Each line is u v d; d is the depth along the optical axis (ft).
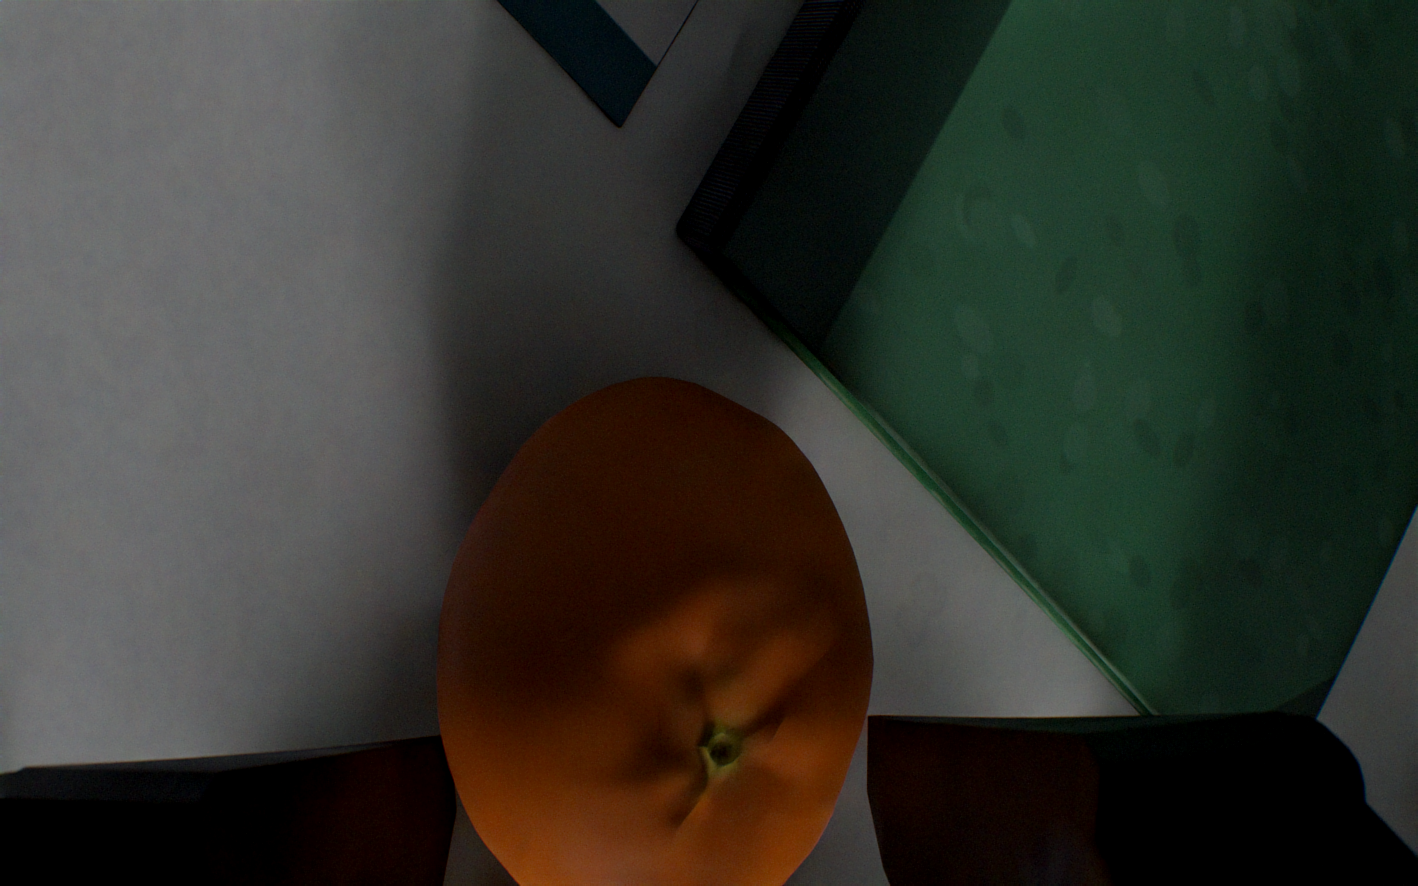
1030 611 0.760
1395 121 0.735
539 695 0.490
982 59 0.615
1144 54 0.650
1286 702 0.795
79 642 0.561
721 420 0.539
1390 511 0.801
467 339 0.603
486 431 0.616
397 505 0.606
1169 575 0.728
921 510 0.715
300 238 0.565
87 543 0.555
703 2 0.612
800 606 0.510
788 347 0.665
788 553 0.513
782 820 0.520
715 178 0.612
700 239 0.593
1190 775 0.338
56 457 0.542
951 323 0.637
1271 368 0.729
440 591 0.623
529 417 0.622
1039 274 0.651
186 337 0.555
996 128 0.625
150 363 0.551
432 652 0.627
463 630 0.519
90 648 0.564
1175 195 0.676
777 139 0.584
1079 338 0.669
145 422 0.555
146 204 0.537
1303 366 0.740
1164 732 0.351
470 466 0.616
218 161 0.545
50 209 0.521
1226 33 0.669
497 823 0.513
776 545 0.511
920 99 0.606
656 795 0.493
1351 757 0.339
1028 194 0.639
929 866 0.493
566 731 0.486
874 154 0.603
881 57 0.595
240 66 0.540
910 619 0.727
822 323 0.611
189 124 0.537
